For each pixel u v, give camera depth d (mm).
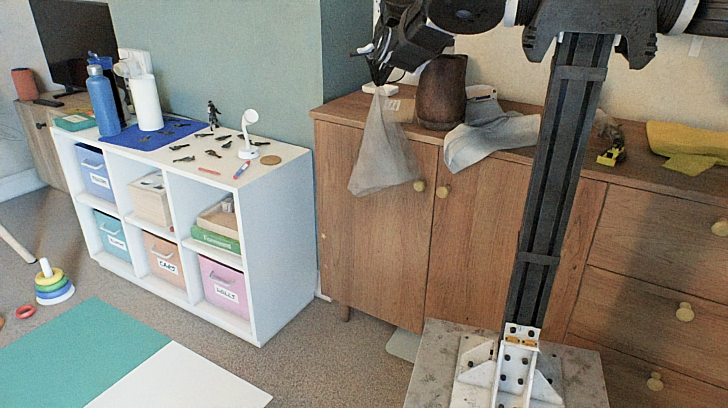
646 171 1008
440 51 751
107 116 1598
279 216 1508
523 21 599
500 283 1255
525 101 1460
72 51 2303
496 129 1151
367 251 1458
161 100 1894
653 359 1120
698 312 1024
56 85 2597
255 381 1500
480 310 1326
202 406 1411
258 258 1470
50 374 1506
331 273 1585
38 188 2640
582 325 1181
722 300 989
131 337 1652
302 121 1559
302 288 1741
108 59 1642
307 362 1572
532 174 712
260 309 1548
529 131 1187
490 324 1328
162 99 1889
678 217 968
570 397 893
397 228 1360
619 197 1012
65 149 1768
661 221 988
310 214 1660
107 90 1572
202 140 1624
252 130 1697
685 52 1206
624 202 1011
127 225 1733
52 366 1535
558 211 708
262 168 1428
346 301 1603
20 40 2398
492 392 860
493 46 1443
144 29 1776
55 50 2376
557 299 1187
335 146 1356
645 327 1099
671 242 994
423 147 1209
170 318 1746
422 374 936
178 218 1543
